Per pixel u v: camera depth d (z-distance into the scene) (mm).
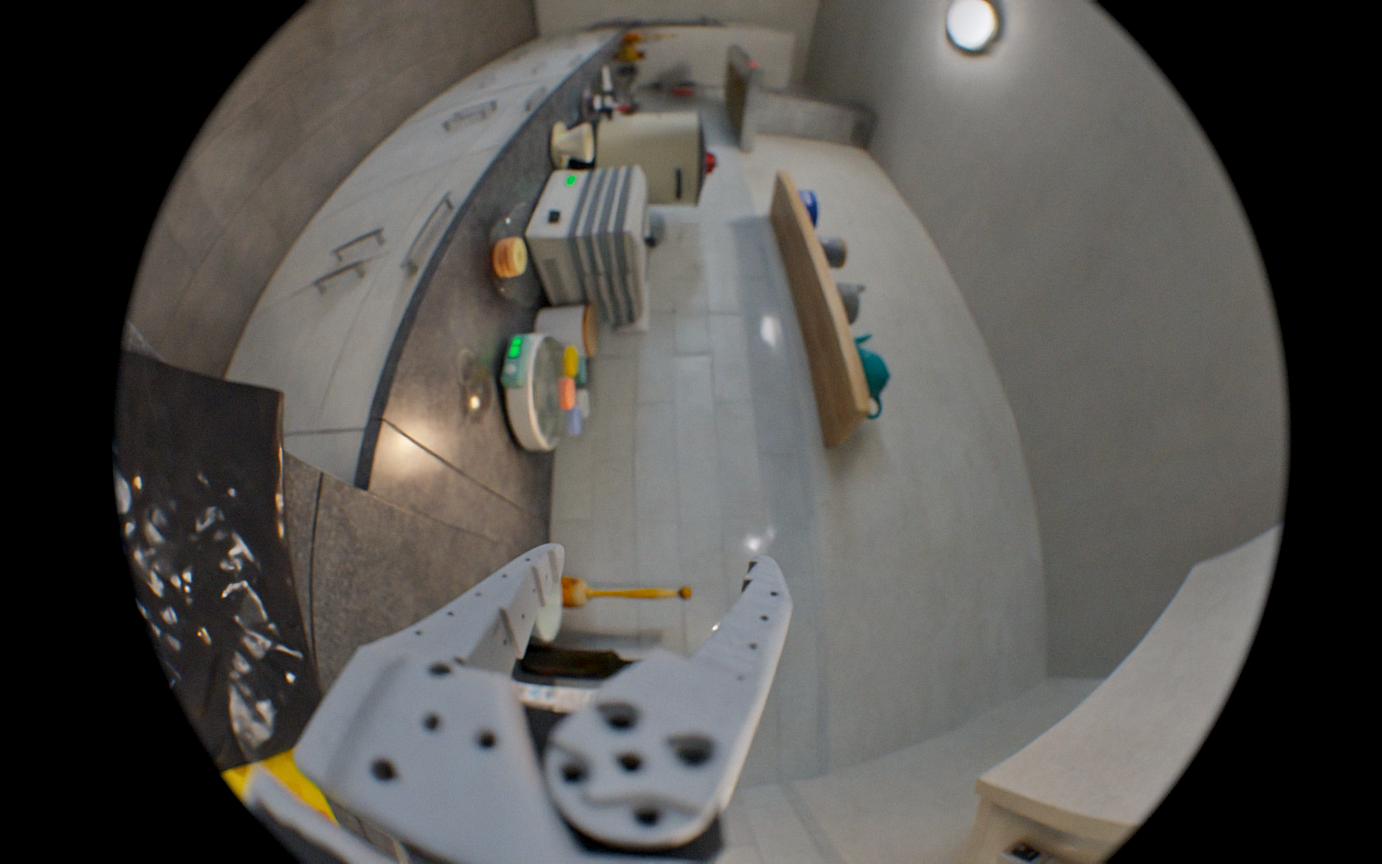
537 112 609
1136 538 485
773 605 81
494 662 64
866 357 892
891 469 975
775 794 582
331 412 330
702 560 862
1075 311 707
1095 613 582
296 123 308
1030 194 746
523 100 722
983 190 975
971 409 1068
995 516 931
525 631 81
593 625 791
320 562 192
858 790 532
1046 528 876
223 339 347
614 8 1576
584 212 711
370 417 306
